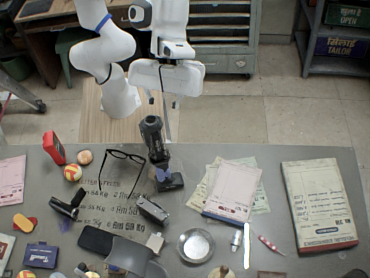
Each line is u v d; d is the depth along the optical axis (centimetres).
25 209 120.8
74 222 114.8
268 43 262.2
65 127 251.8
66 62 250.5
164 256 103.8
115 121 150.2
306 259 95.0
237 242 98.7
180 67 84.4
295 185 104.8
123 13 200.5
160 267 100.5
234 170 112.2
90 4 112.5
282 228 101.3
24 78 288.2
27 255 109.4
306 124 217.9
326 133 211.7
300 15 240.2
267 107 230.2
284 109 227.0
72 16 215.0
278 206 105.2
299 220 98.9
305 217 98.9
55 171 126.8
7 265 110.8
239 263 98.6
